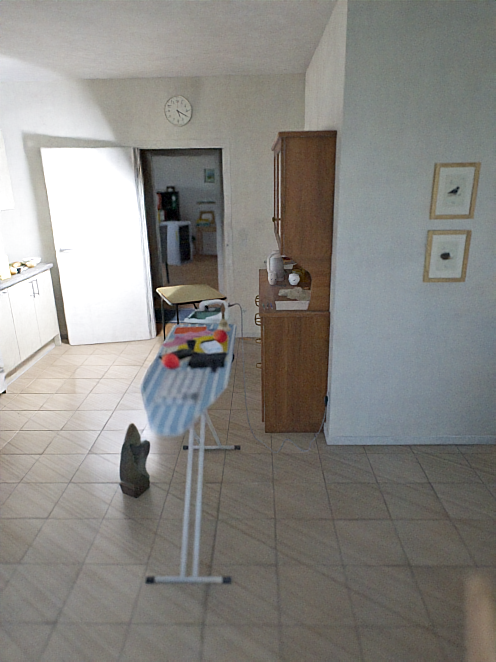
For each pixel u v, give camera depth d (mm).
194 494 2633
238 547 2249
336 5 2621
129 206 4712
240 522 2412
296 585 2033
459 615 1880
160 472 2837
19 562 2189
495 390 2946
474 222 2620
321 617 1883
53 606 1957
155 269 6741
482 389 2947
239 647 1770
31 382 4158
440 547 2223
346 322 2829
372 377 2941
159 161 10085
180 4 2587
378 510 2477
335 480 2728
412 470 2805
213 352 2297
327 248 2850
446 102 2430
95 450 3083
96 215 4681
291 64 4025
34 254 4992
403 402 2991
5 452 3083
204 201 10311
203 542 2284
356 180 2566
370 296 2773
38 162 4690
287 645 1774
